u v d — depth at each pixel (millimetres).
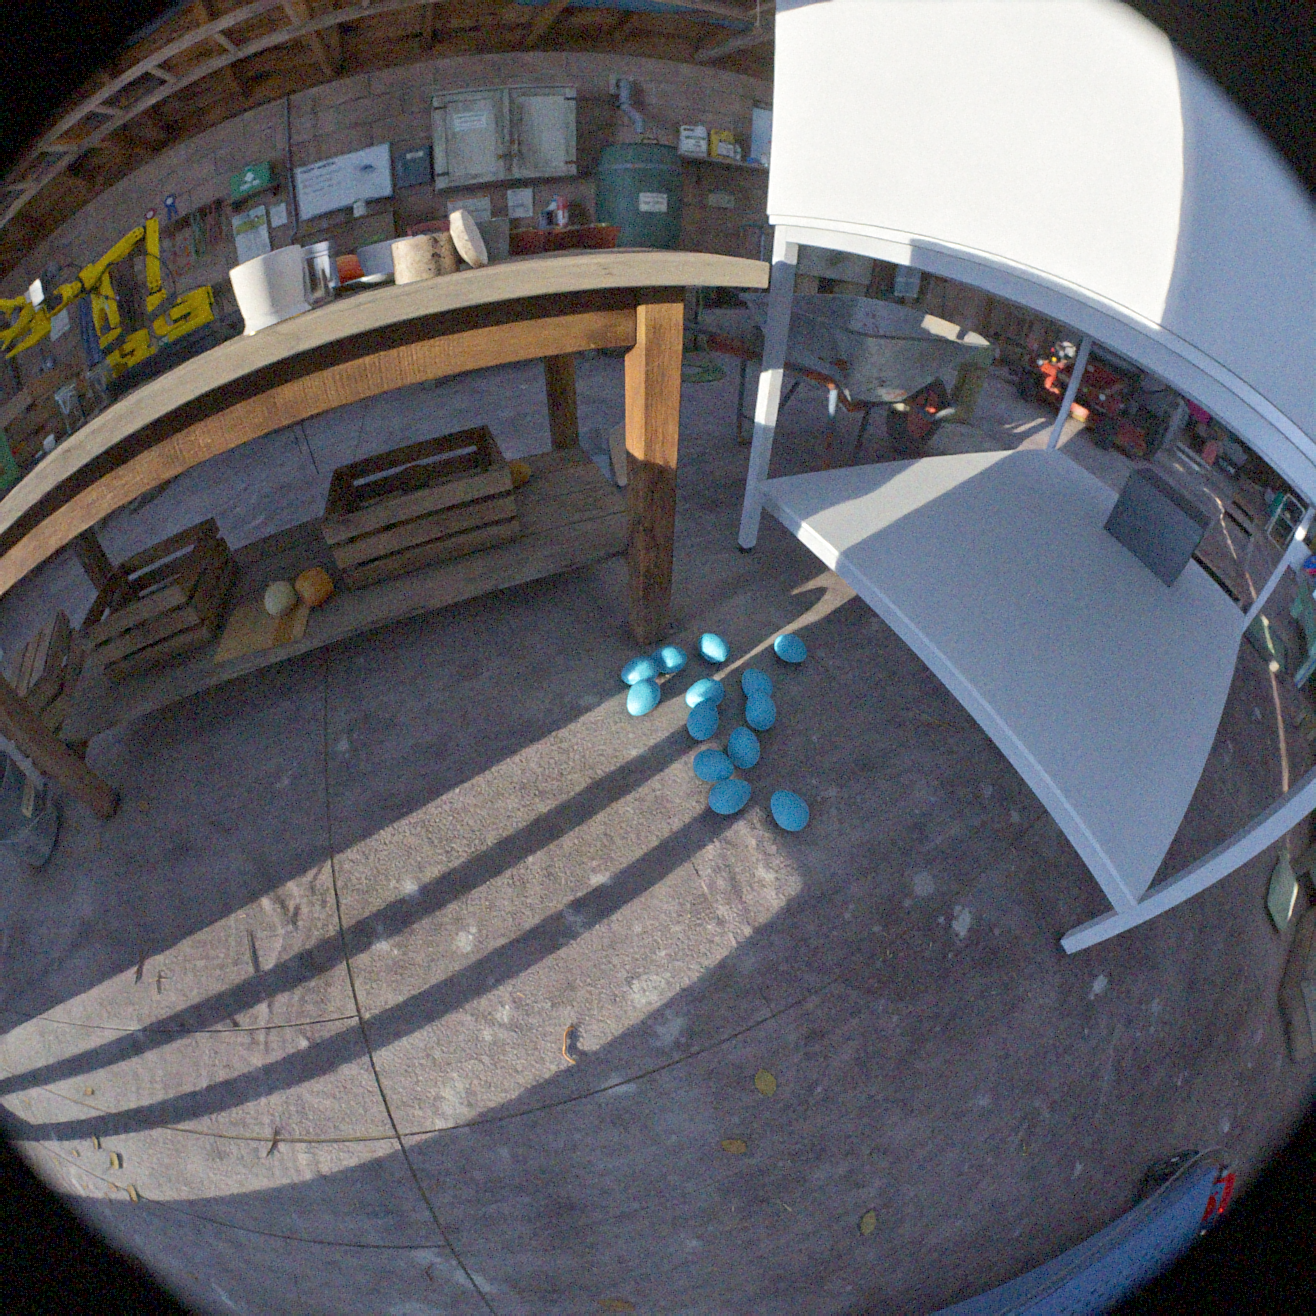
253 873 693
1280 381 126
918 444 1898
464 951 660
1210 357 205
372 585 909
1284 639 1238
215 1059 424
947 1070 498
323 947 627
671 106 1906
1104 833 533
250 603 880
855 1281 241
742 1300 245
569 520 1052
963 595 903
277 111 965
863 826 814
